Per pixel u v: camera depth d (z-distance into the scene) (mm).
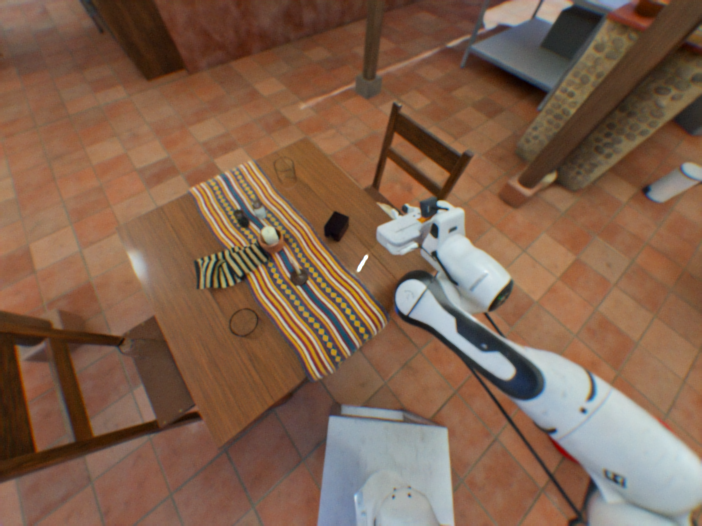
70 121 2254
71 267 1597
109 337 922
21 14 3225
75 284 1546
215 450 1188
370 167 2085
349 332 717
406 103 2521
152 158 2063
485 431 1255
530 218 1887
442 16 3517
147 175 1977
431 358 1407
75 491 1102
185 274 794
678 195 2047
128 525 1058
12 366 609
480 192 1996
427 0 3763
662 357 1443
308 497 1120
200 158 2079
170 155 2089
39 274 1569
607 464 281
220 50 2656
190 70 2618
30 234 1700
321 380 1343
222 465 1163
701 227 1902
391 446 747
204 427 1229
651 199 2005
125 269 1603
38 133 2171
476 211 1903
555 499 1139
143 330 995
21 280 1550
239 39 2691
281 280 793
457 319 374
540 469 1189
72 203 1831
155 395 893
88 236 1706
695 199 2033
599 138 1697
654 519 257
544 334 1487
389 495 446
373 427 768
